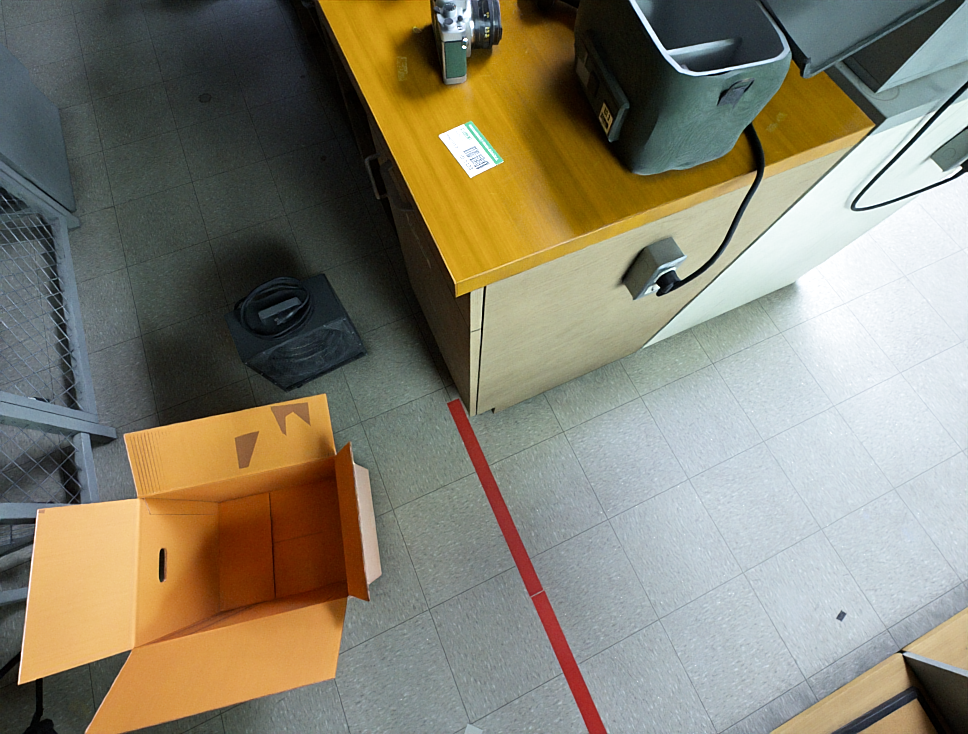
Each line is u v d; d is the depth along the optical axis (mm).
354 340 1310
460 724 1098
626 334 1134
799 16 463
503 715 1106
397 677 1128
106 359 1396
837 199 849
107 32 1893
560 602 1195
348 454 870
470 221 525
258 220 1588
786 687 1142
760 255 992
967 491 1324
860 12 438
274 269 1521
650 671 1146
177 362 1399
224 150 1692
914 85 623
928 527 1286
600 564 1230
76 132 1704
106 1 1959
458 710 1107
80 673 1114
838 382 1432
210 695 760
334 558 1205
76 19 1916
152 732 1077
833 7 450
